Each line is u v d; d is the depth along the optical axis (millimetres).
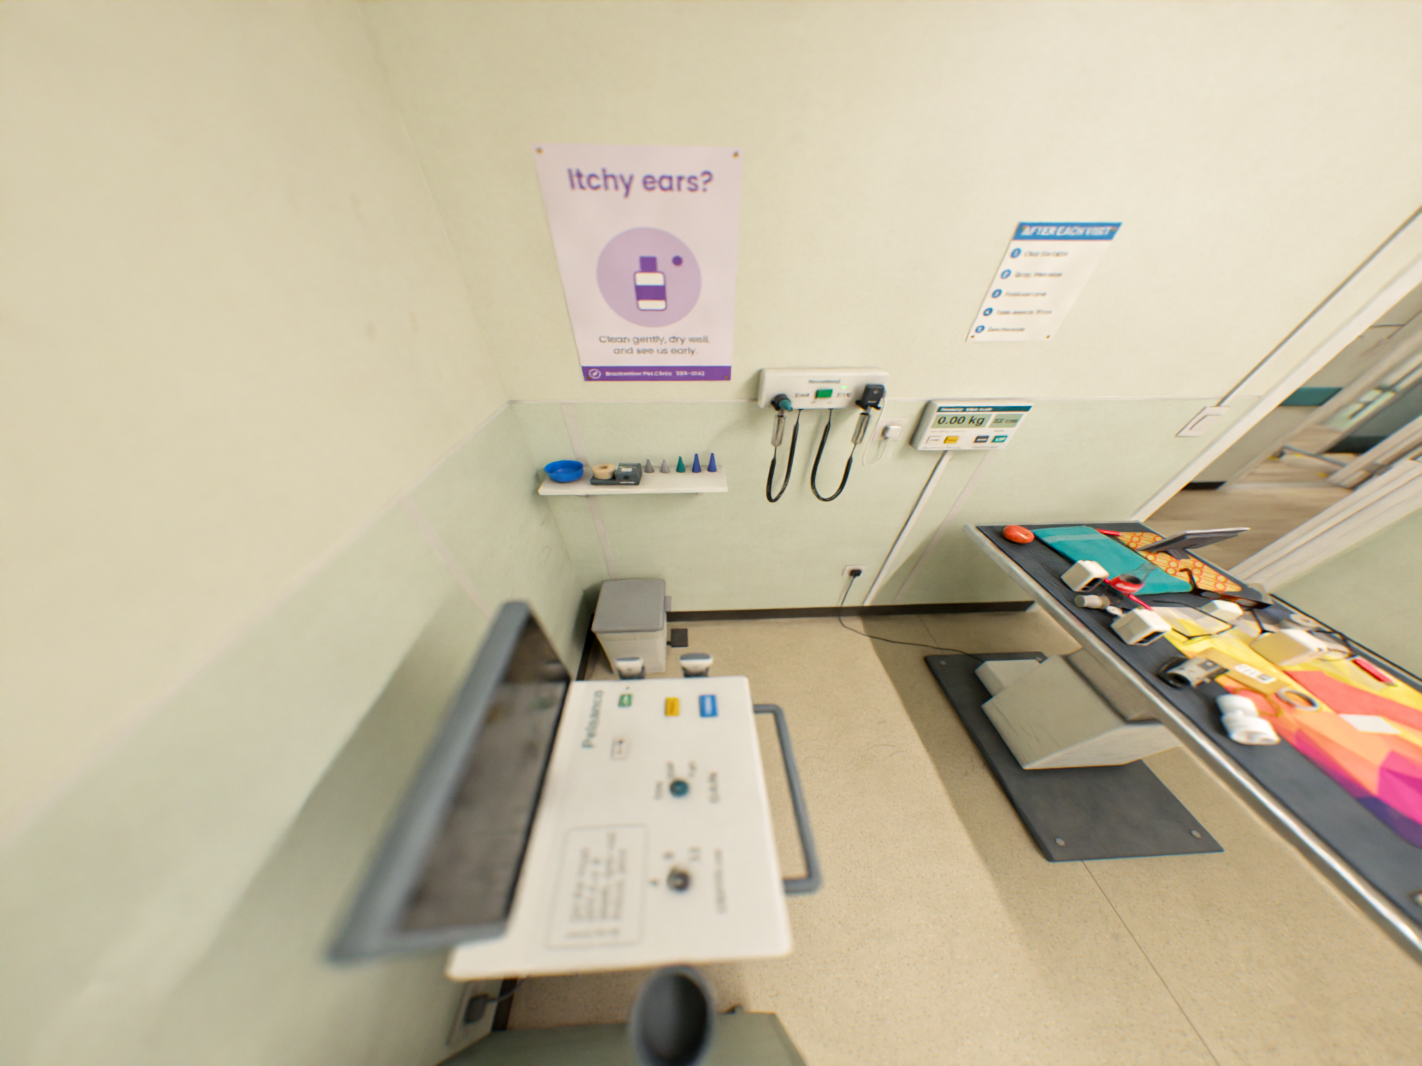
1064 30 651
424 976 667
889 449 1254
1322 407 2600
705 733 728
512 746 465
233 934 399
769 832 605
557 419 1125
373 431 604
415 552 684
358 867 547
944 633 1906
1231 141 760
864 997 964
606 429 1155
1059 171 781
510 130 706
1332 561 1831
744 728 737
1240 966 1011
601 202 782
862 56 662
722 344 992
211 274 402
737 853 582
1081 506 1487
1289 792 687
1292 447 3550
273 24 475
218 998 384
